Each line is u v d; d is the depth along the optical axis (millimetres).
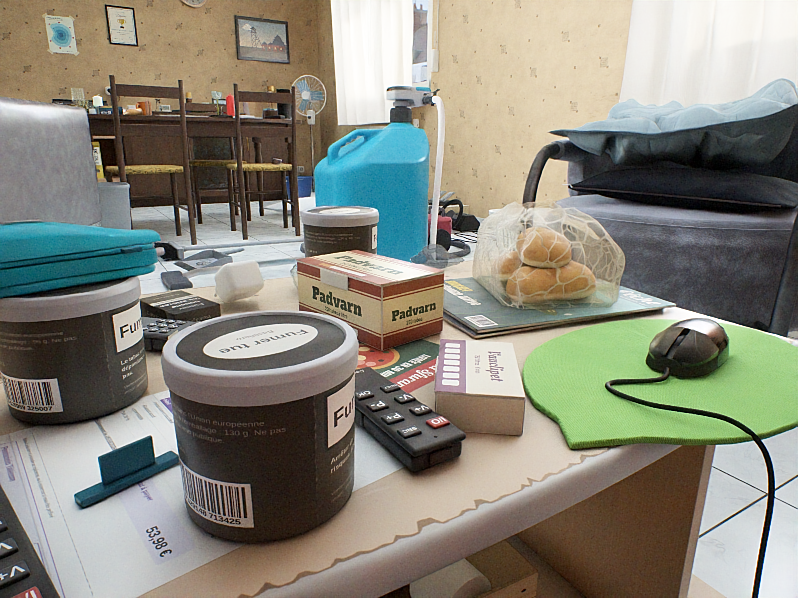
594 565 662
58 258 387
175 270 2624
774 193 1286
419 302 559
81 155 1975
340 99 5314
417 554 283
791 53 2070
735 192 1301
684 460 538
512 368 423
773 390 446
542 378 466
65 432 386
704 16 2342
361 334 557
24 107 1625
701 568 803
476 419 386
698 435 376
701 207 1365
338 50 5174
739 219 1298
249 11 5529
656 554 582
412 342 564
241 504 270
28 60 4710
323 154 6234
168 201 5198
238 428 258
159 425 396
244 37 5551
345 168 2069
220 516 275
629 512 605
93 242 403
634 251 1352
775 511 929
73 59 4872
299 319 332
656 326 600
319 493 284
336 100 5762
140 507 308
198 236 3560
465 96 3965
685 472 539
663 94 2601
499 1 3545
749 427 387
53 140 1777
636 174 1501
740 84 2273
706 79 2405
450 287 740
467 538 299
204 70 5445
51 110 1781
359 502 313
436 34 4156
